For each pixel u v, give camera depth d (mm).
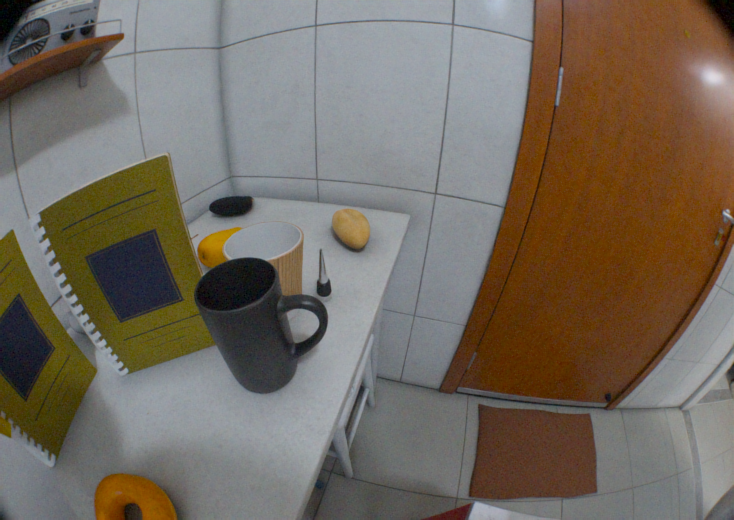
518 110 450
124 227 187
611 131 388
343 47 456
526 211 568
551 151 477
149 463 181
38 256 219
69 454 140
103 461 159
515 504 671
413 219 679
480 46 388
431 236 693
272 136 629
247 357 227
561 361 824
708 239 369
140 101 348
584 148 441
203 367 292
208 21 392
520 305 740
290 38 456
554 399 962
